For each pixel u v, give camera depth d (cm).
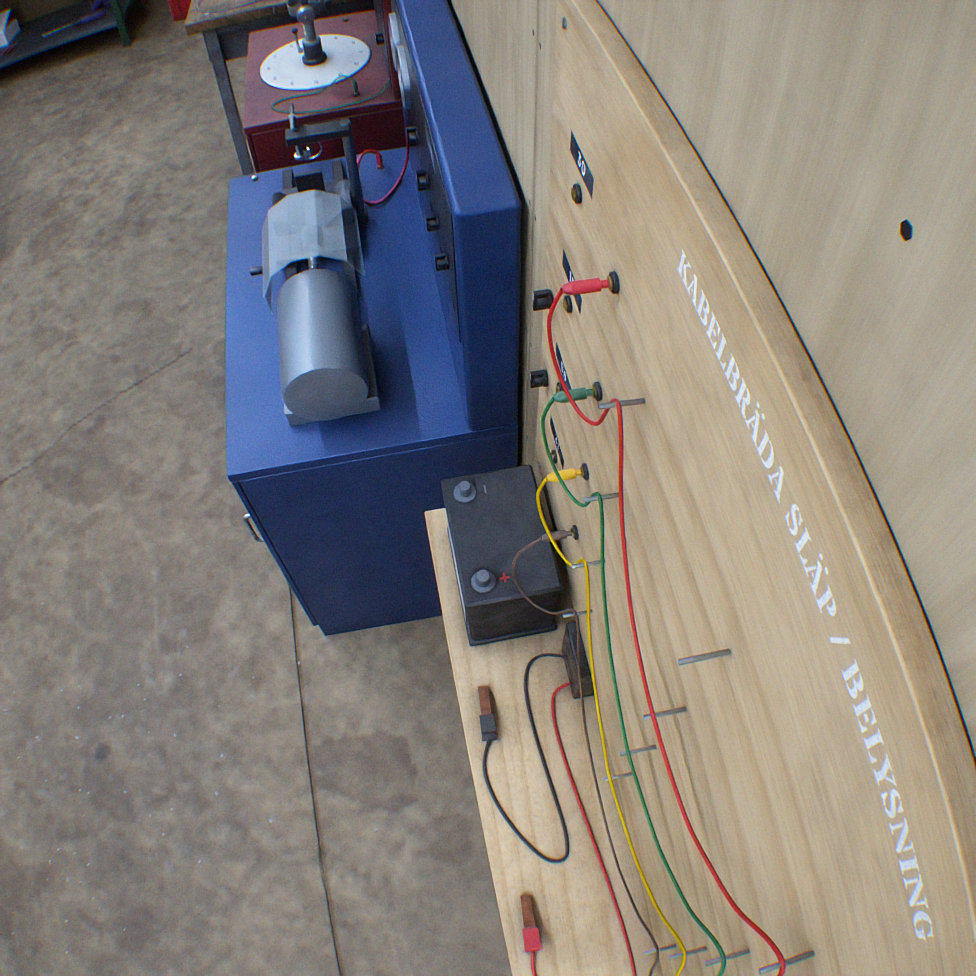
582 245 69.4
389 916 176.1
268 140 191.2
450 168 104.5
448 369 150.4
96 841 183.4
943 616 29.9
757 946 50.7
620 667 85.4
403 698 203.2
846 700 34.8
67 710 201.1
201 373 257.1
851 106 28.9
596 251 65.2
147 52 373.5
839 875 36.8
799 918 42.5
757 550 43.3
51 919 171.6
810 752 39.5
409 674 206.4
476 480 113.4
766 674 44.5
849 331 33.9
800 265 37.0
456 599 121.9
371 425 144.6
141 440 244.6
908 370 29.8
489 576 104.0
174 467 239.2
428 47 121.6
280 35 211.0
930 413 28.8
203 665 208.0
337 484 149.5
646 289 54.4
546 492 116.5
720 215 42.3
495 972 169.0
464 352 124.7
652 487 62.0
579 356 79.2
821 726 37.8
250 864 182.0
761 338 38.0
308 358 129.6
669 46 45.8
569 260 75.5
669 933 79.4
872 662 32.0
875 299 31.2
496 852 103.3
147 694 203.8
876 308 31.2
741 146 40.1
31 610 216.0
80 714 200.7
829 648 36.0
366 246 167.7
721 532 48.5
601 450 77.2
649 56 49.6
